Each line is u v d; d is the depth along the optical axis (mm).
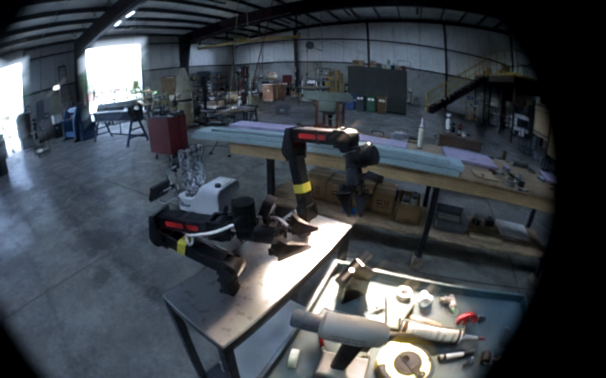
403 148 1900
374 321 446
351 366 510
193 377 1227
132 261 2258
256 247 1072
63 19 6718
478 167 1703
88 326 1463
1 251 2058
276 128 2648
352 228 2696
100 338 1388
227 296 820
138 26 11042
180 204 2990
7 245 2201
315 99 6157
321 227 1187
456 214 2168
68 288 1795
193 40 15167
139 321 1606
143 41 13568
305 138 961
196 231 766
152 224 805
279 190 2939
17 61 7053
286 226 683
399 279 831
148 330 1540
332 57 17225
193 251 804
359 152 805
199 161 3124
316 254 1010
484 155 1940
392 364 504
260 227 693
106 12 7721
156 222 806
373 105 10503
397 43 14461
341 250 1218
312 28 17064
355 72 10920
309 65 18183
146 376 1182
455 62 12649
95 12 7552
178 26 13721
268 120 8689
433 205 1790
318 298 819
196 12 11756
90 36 8764
